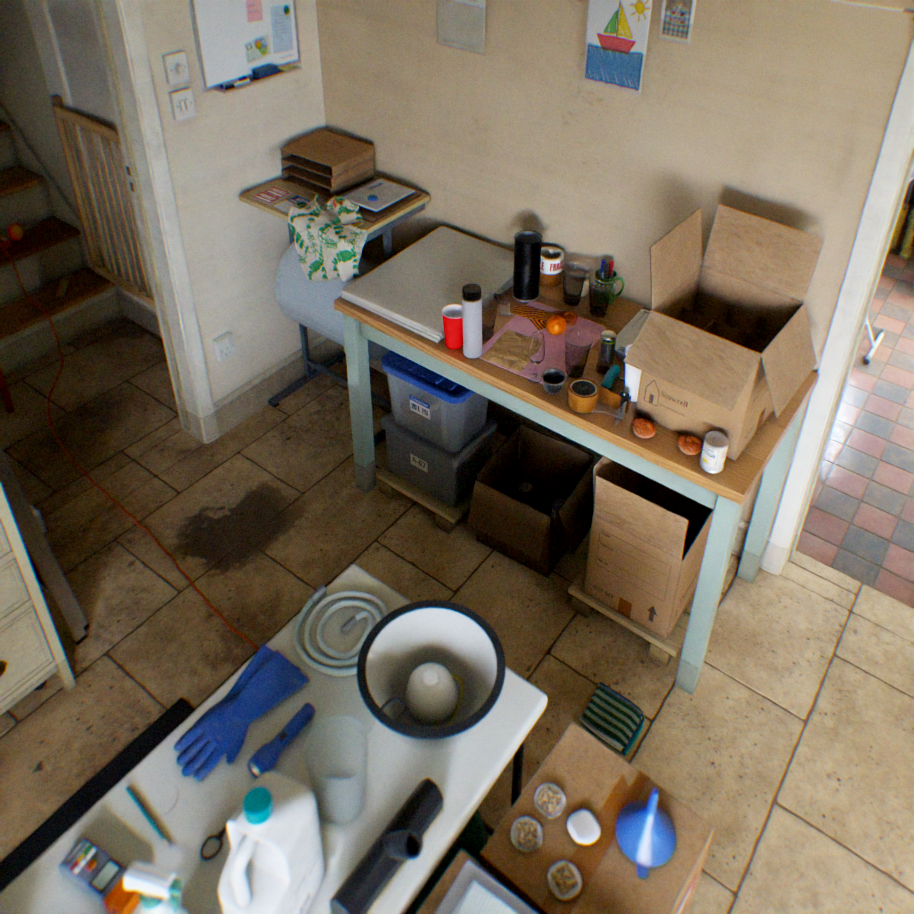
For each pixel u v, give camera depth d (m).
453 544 3.166
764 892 2.222
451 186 3.279
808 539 3.239
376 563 3.082
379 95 3.310
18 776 2.421
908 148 2.231
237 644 2.791
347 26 3.261
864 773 2.492
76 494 3.327
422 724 1.694
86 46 3.554
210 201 3.198
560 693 2.674
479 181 3.181
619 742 2.519
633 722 2.578
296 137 3.456
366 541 3.167
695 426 2.335
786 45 2.310
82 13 3.468
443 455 3.072
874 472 3.561
